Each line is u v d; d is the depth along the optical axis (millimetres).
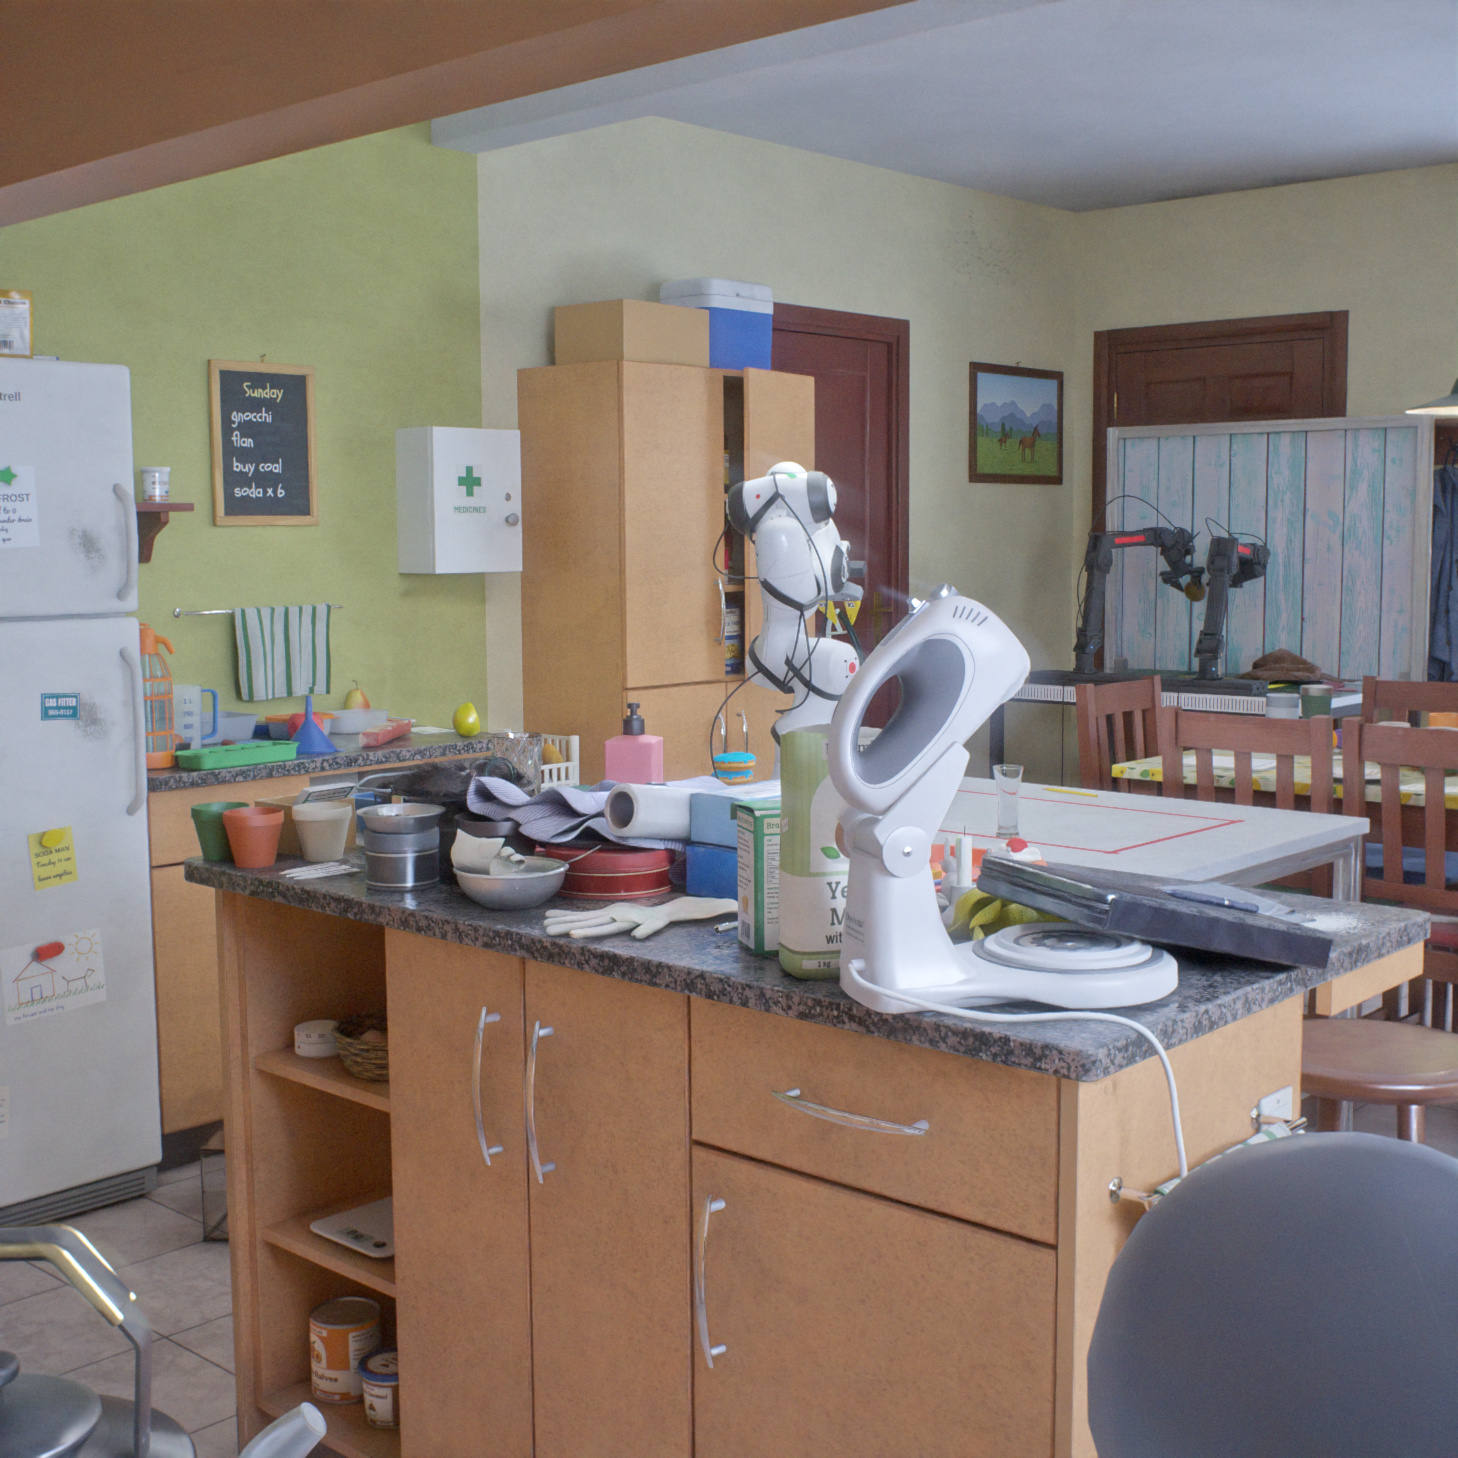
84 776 3575
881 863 1679
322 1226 2558
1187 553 6283
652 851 2254
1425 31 4569
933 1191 1752
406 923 2203
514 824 2305
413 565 4857
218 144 305
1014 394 6966
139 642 3648
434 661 5014
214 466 4451
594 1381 2105
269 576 4608
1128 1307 209
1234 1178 217
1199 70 4969
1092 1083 1649
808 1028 1841
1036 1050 1612
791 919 1833
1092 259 7194
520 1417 2201
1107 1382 206
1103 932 1834
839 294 6182
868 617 6449
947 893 2121
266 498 4570
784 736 1833
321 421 4691
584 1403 2120
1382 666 6260
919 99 5300
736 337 5357
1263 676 6095
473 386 5049
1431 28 4541
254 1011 2573
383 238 4794
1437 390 6334
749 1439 1945
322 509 4711
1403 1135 2286
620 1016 2024
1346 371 6538
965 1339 1741
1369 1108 4277
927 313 6551
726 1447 1970
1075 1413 1668
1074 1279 1651
